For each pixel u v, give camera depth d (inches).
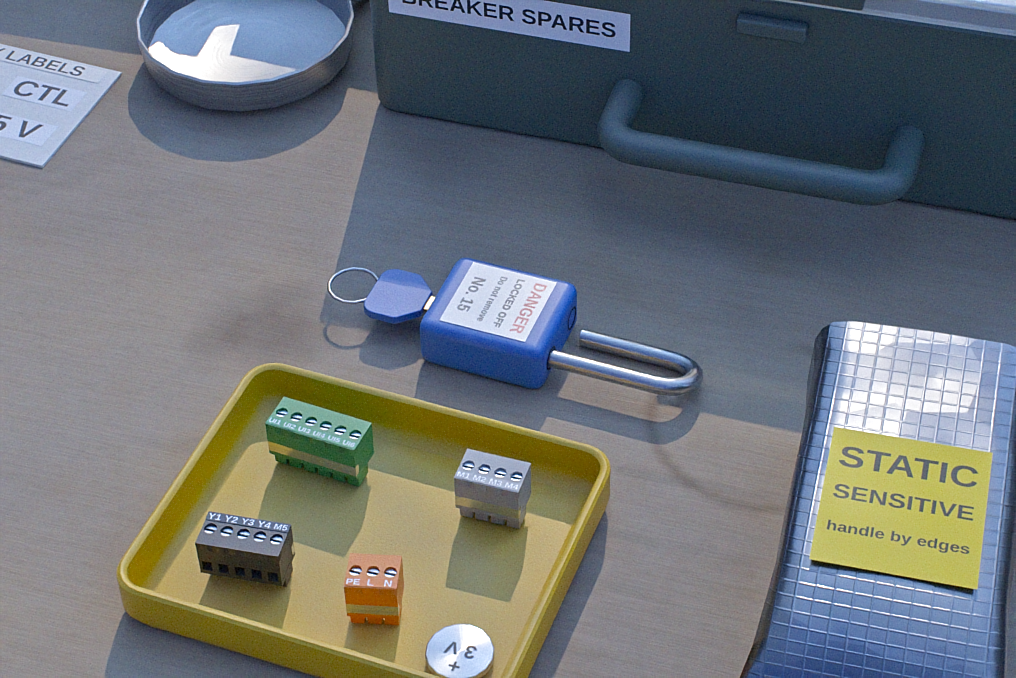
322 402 26.88
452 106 31.09
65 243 29.62
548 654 24.31
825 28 28.24
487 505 25.23
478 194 30.21
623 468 26.35
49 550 25.59
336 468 25.81
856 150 29.45
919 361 24.57
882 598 22.12
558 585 24.21
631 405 27.13
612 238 29.47
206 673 24.22
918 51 28.05
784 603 22.19
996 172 29.01
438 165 30.70
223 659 24.36
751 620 24.61
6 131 31.36
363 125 31.40
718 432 26.76
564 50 29.78
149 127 31.46
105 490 26.27
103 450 26.76
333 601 24.78
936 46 27.92
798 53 28.63
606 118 29.20
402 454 26.43
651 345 27.92
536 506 25.77
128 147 31.13
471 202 30.09
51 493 26.25
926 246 29.22
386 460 26.37
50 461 26.64
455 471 26.21
